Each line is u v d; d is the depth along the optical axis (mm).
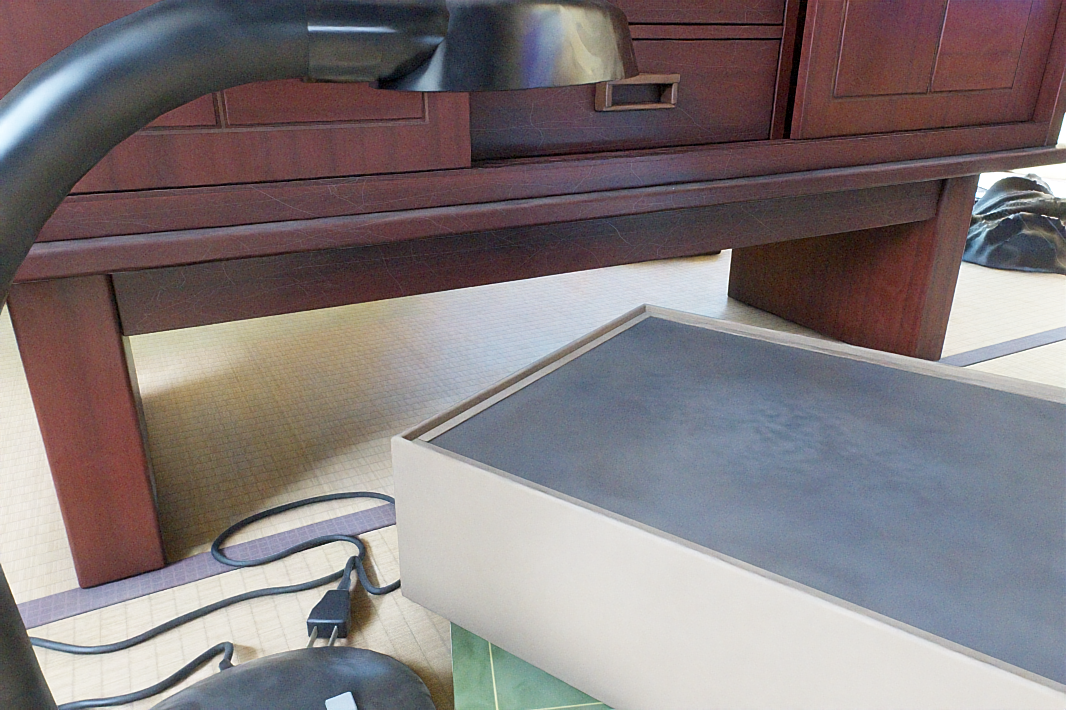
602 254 654
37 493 654
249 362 917
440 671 470
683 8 652
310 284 546
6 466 695
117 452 517
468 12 258
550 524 384
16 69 420
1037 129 845
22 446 729
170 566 563
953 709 291
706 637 348
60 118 219
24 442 736
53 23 421
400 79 258
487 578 424
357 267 558
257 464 697
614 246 657
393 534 599
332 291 555
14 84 422
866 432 458
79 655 484
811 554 349
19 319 466
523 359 928
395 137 526
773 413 480
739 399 499
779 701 336
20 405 809
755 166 679
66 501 512
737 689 347
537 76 276
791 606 318
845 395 505
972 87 800
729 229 711
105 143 230
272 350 953
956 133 787
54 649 485
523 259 620
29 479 675
